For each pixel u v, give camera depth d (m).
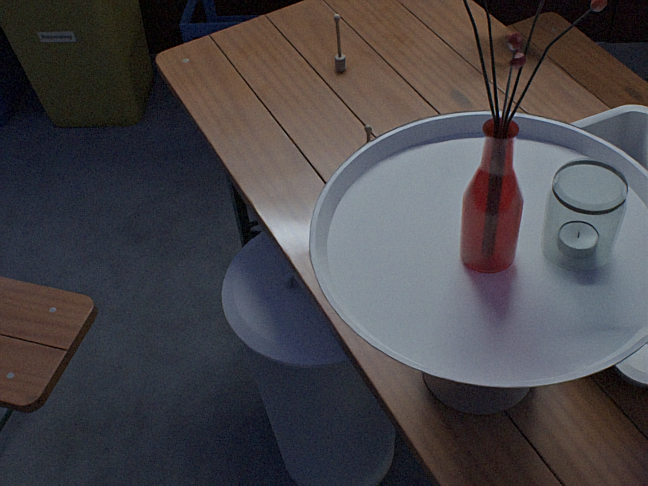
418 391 1.020
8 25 2.357
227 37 1.574
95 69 2.461
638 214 0.865
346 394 1.393
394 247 0.863
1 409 1.965
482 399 0.955
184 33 2.410
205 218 2.334
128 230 2.329
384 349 0.757
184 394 1.949
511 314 0.793
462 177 0.924
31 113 2.731
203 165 2.486
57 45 2.401
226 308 1.367
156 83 2.783
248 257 1.426
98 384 1.989
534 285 0.814
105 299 2.166
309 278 1.157
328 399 1.394
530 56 1.453
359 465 1.623
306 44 1.536
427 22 1.550
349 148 1.332
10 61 2.692
